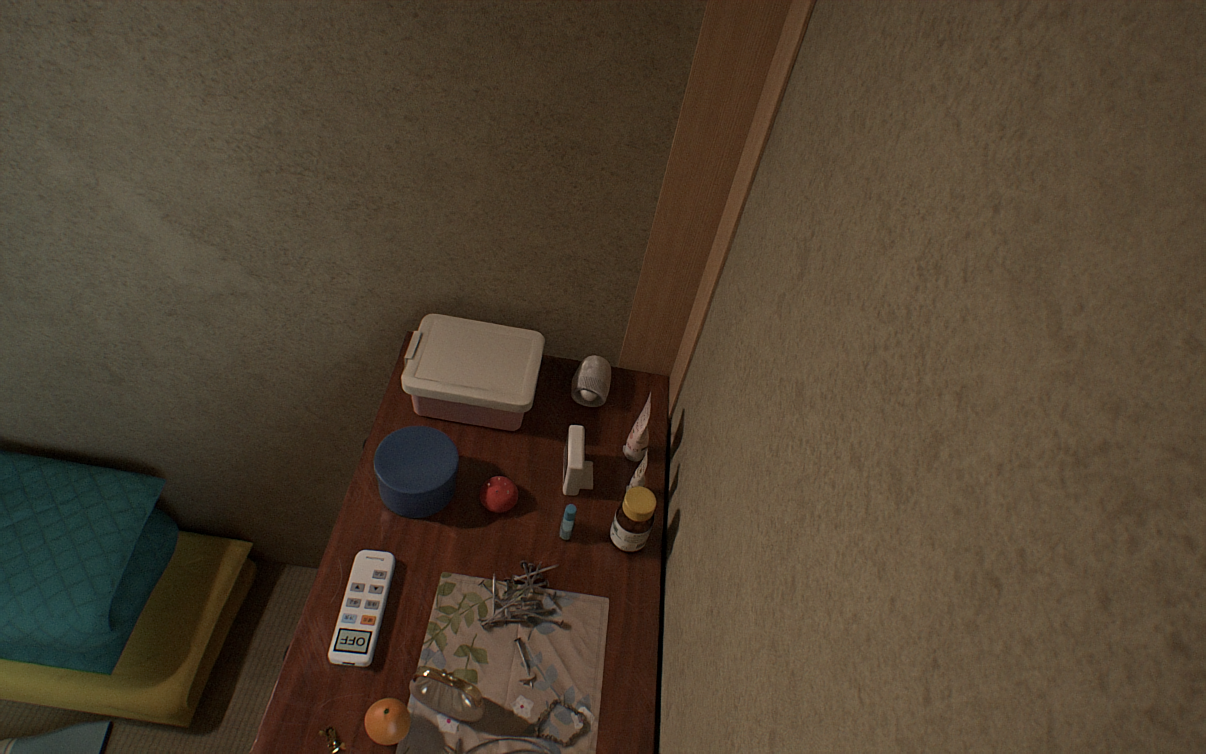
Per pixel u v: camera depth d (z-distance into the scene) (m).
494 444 1.208
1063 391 0.303
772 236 0.819
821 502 0.543
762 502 0.687
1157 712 0.234
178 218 1.222
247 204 1.189
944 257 0.422
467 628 1.004
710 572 0.839
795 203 0.749
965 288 0.394
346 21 0.968
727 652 0.718
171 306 1.368
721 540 0.814
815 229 0.669
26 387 1.581
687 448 1.107
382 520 1.091
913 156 0.487
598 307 1.274
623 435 1.258
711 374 1.023
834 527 0.512
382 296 1.302
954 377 0.389
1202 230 0.249
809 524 0.560
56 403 1.611
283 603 1.953
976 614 0.336
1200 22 0.265
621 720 0.956
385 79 1.019
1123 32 0.305
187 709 1.668
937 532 0.380
